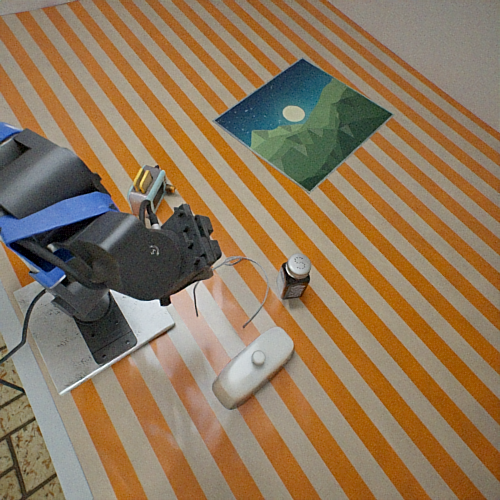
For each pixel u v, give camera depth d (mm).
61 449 583
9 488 1302
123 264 294
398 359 683
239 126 936
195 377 643
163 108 949
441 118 1002
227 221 800
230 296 718
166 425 605
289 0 1222
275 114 965
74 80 973
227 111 958
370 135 952
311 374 659
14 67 978
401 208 850
